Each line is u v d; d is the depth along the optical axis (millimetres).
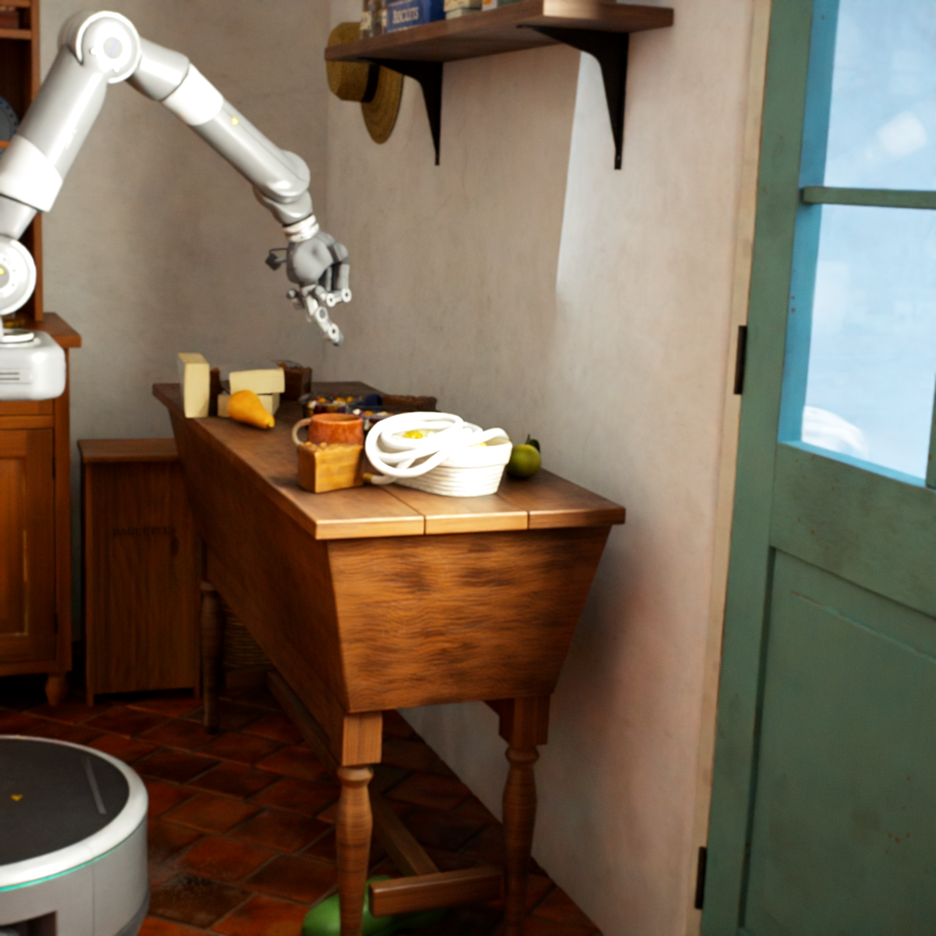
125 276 3968
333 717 2383
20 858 2241
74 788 2499
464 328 3170
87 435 4011
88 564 3546
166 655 3648
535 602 2355
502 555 2300
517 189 2885
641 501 2447
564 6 2231
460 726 3263
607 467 2559
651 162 2381
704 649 2282
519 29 2446
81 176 3880
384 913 2441
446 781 3255
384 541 2217
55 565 3537
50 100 2264
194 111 2411
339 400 2917
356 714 2338
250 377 2979
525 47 2775
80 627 4104
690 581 2304
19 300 2280
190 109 2407
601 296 2561
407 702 2343
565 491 2417
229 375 2976
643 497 2440
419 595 2275
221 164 4003
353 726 2340
